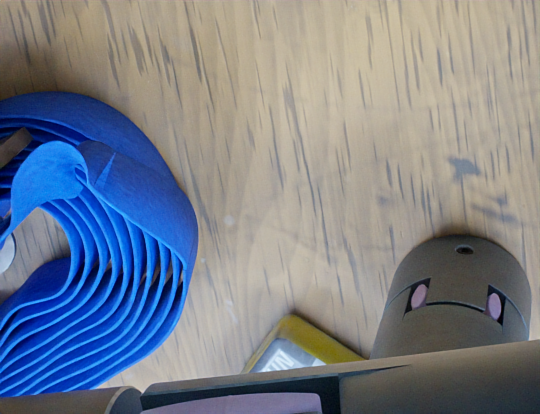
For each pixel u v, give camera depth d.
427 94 0.302
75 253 0.320
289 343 0.325
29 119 0.308
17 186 0.277
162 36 0.313
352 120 0.310
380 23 0.297
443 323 0.271
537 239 0.312
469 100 0.300
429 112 0.304
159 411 0.073
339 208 0.322
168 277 0.346
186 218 0.321
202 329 0.351
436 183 0.312
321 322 0.340
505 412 0.066
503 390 0.068
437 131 0.306
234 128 0.319
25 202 0.282
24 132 0.299
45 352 0.337
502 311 0.287
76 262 0.323
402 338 0.271
